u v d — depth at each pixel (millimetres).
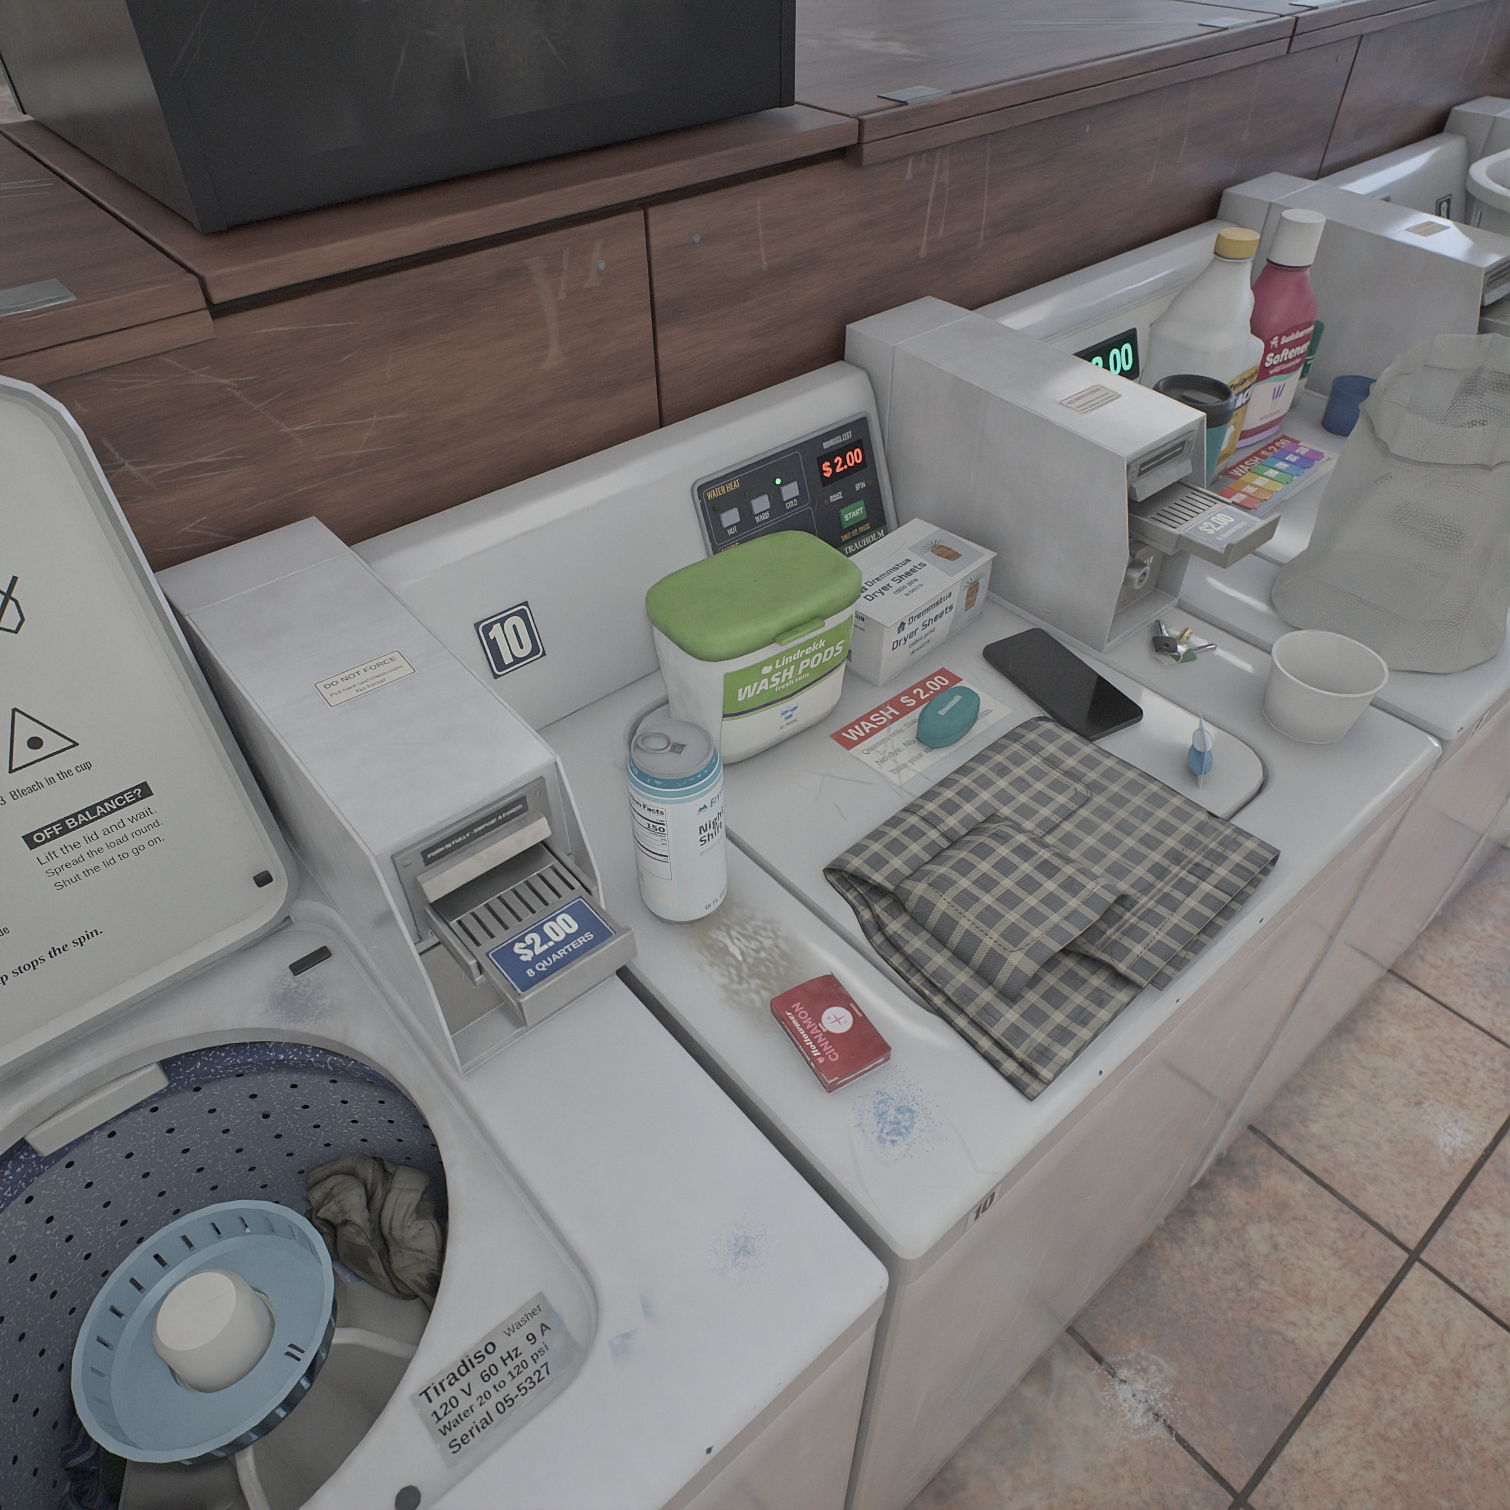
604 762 934
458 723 669
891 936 786
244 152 728
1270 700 953
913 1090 702
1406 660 1013
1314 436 1362
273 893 817
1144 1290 1484
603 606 973
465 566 886
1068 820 856
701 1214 644
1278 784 906
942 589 998
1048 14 1352
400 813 616
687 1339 593
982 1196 660
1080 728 946
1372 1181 1594
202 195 723
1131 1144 953
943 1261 689
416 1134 1019
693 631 820
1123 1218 1202
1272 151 1489
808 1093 701
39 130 970
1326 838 861
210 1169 982
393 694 687
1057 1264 1040
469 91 801
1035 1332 1219
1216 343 1120
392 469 875
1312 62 1440
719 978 768
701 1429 561
